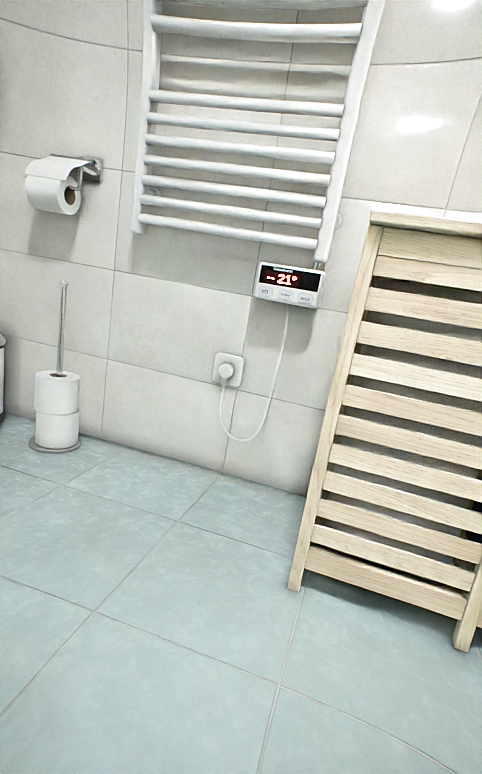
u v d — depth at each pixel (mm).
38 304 1301
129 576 780
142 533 908
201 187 1011
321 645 703
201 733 542
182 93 983
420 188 965
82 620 671
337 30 879
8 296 1325
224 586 795
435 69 920
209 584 794
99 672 594
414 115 942
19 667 587
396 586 760
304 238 974
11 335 1352
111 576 773
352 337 691
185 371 1213
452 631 788
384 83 947
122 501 1014
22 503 942
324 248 974
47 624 654
